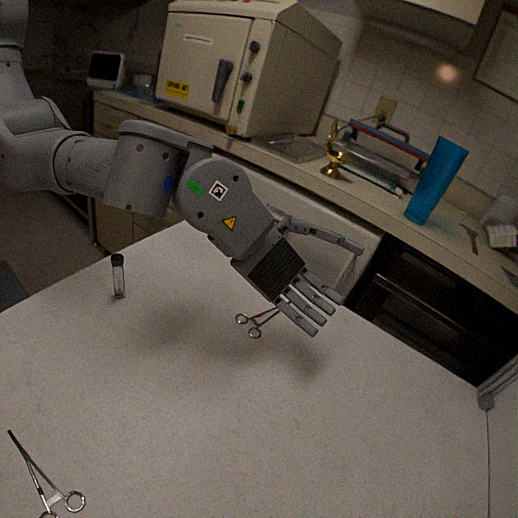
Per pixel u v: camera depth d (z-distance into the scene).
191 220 0.284
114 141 0.283
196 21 0.641
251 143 0.742
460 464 0.359
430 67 0.816
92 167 0.281
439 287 0.781
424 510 0.294
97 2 1.421
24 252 1.371
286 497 0.296
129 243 1.272
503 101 0.716
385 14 0.711
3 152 0.292
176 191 0.313
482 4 0.452
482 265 0.542
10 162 0.299
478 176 0.877
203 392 0.392
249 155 0.734
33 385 0.315
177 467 0.298
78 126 1.168
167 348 0.435
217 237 0.300
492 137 0.791
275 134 0.859
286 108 0.823
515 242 0.628
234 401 0.393
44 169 0.300
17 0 0.250
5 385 0.298
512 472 0.299
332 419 0.401
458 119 0.840
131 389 0.363
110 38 1.608
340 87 1.039
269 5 0.552
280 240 0.377
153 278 0.548
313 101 0.953
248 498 0.287
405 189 0.868
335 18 0.913
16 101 0.317
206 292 0.558
